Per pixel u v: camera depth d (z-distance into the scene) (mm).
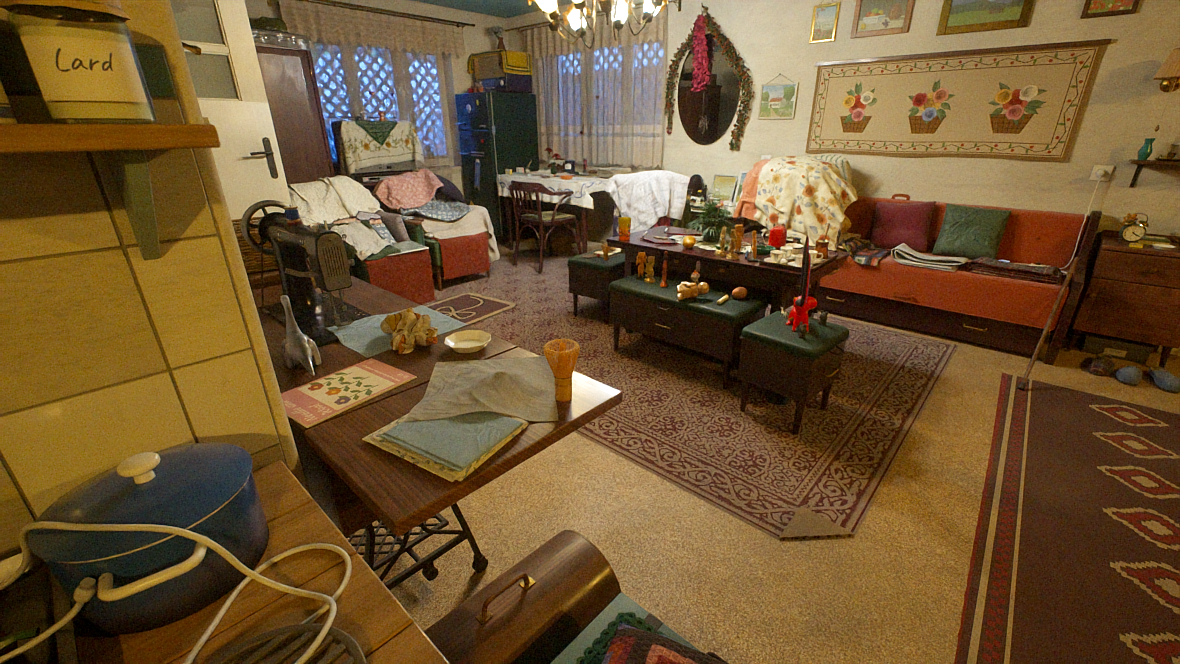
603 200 5415
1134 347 2737
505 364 1004
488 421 783
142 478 474
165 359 587
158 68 517
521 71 5204
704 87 4257
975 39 3038
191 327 595
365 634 457
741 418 2220
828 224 2582
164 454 526
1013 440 2060
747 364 2158
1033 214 2983
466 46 5336
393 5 4694
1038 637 1259
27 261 484
